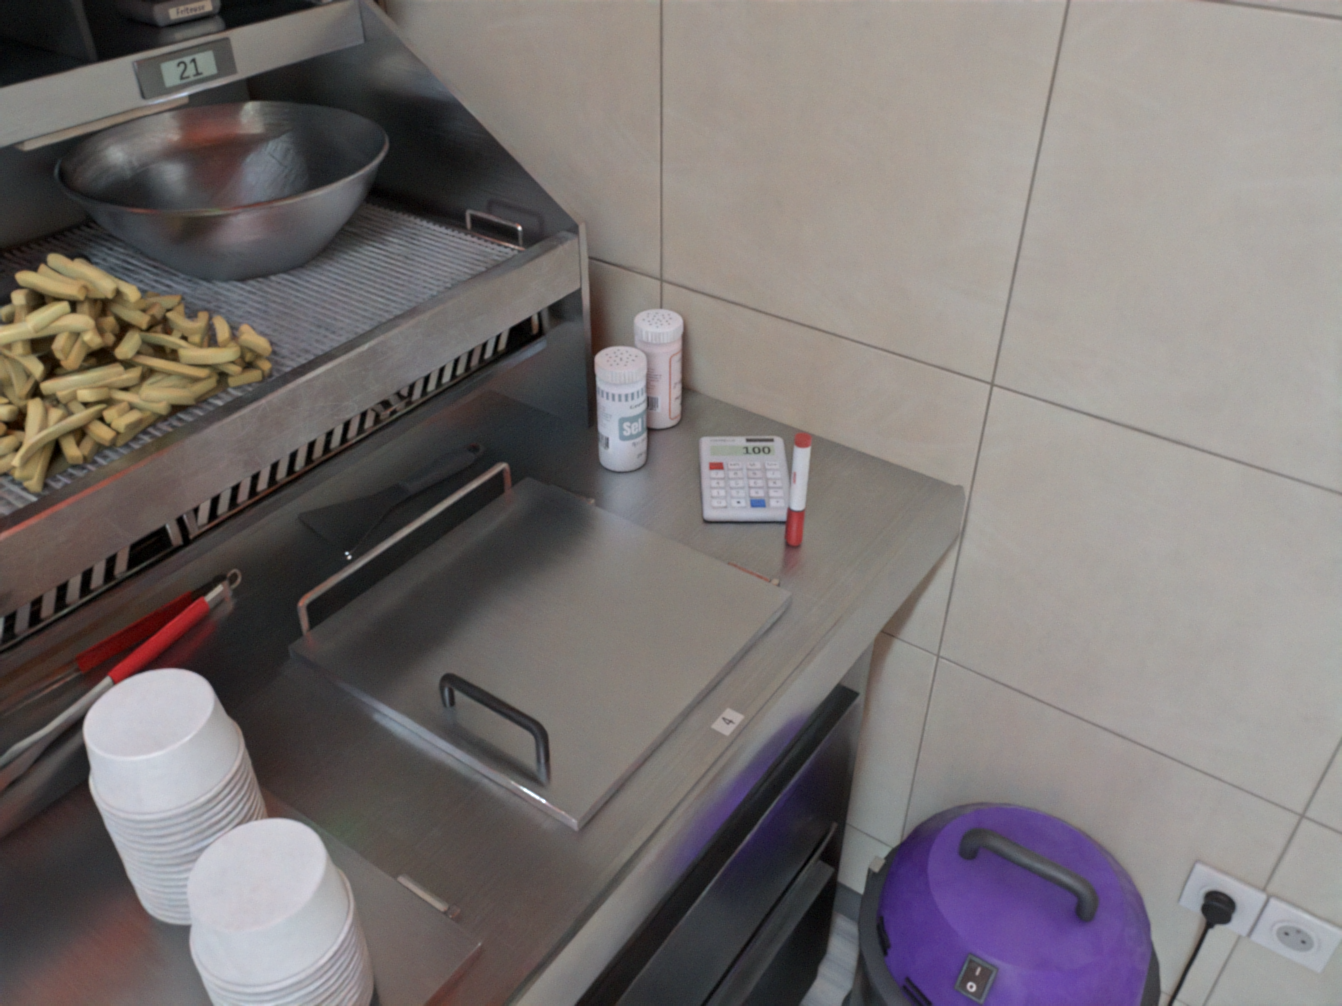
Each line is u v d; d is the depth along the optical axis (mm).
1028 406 1241
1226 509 1167
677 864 959
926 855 1354
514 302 1212
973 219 1172
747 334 1419
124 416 958
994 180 1139
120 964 818
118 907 856
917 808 1669
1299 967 1403
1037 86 1070
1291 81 950
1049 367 1203
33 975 811
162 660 1086
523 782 953
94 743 759
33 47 1108
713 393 1501
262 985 708
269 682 1064
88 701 1019
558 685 1043
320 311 1175
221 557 1210
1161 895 1476
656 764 988
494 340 1320
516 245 1301
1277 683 1230
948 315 1243
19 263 1263
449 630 1101
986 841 1309
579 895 883
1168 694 1318
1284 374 1068
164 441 926
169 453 920
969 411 1287
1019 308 1190
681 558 1191
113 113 1098
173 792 771
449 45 1470
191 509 1041
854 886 1852
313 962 719
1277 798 1301
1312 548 1134
